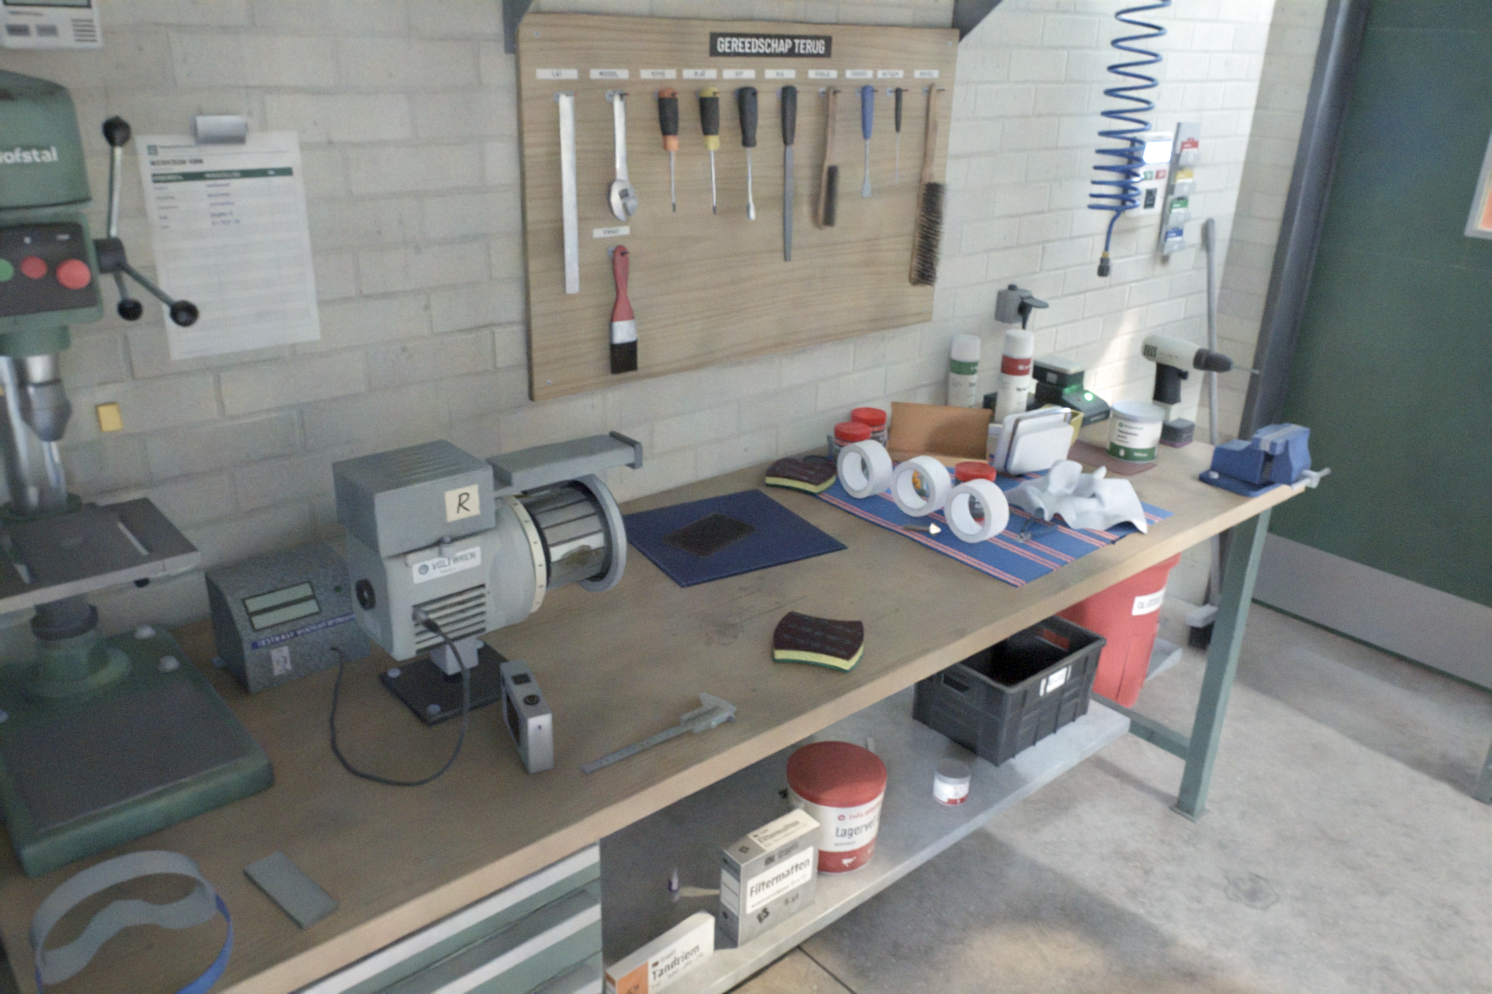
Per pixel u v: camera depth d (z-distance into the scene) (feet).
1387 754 10.112
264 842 4.171
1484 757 10.119
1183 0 9.614
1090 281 9.998
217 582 5.083
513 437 6.550
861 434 7.596
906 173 7.936
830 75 7.198
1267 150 10.950
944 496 7.035
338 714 4.944
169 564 4.085
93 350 4.980
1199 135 10.356
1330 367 11.468
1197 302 11.388
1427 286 10.640
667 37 6.329
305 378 5.641
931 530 6.842
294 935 3.757
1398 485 11.238
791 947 7.093
